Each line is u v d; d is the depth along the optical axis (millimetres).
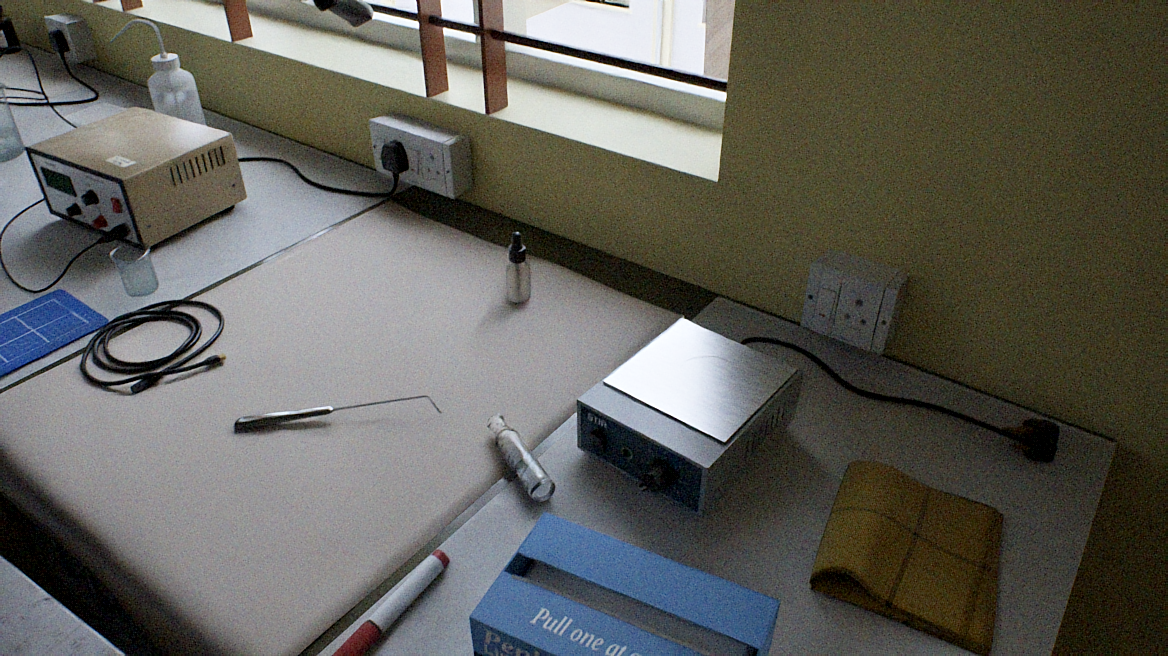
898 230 921
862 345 965
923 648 677
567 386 952
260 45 1492
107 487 819
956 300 919
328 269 1159
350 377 965
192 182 1211
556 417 909
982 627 686
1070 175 790
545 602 642
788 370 853
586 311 1075
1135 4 696
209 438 880
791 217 995
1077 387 882
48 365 982
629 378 842
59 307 1074
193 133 1244
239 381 958
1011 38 765
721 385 833
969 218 868
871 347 959
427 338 1027
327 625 694
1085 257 817
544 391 945
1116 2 703
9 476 868
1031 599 715
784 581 732
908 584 718
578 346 1014
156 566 743
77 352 1003
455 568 743
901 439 880
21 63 1907
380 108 1350
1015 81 781
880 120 876
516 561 685
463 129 1258
